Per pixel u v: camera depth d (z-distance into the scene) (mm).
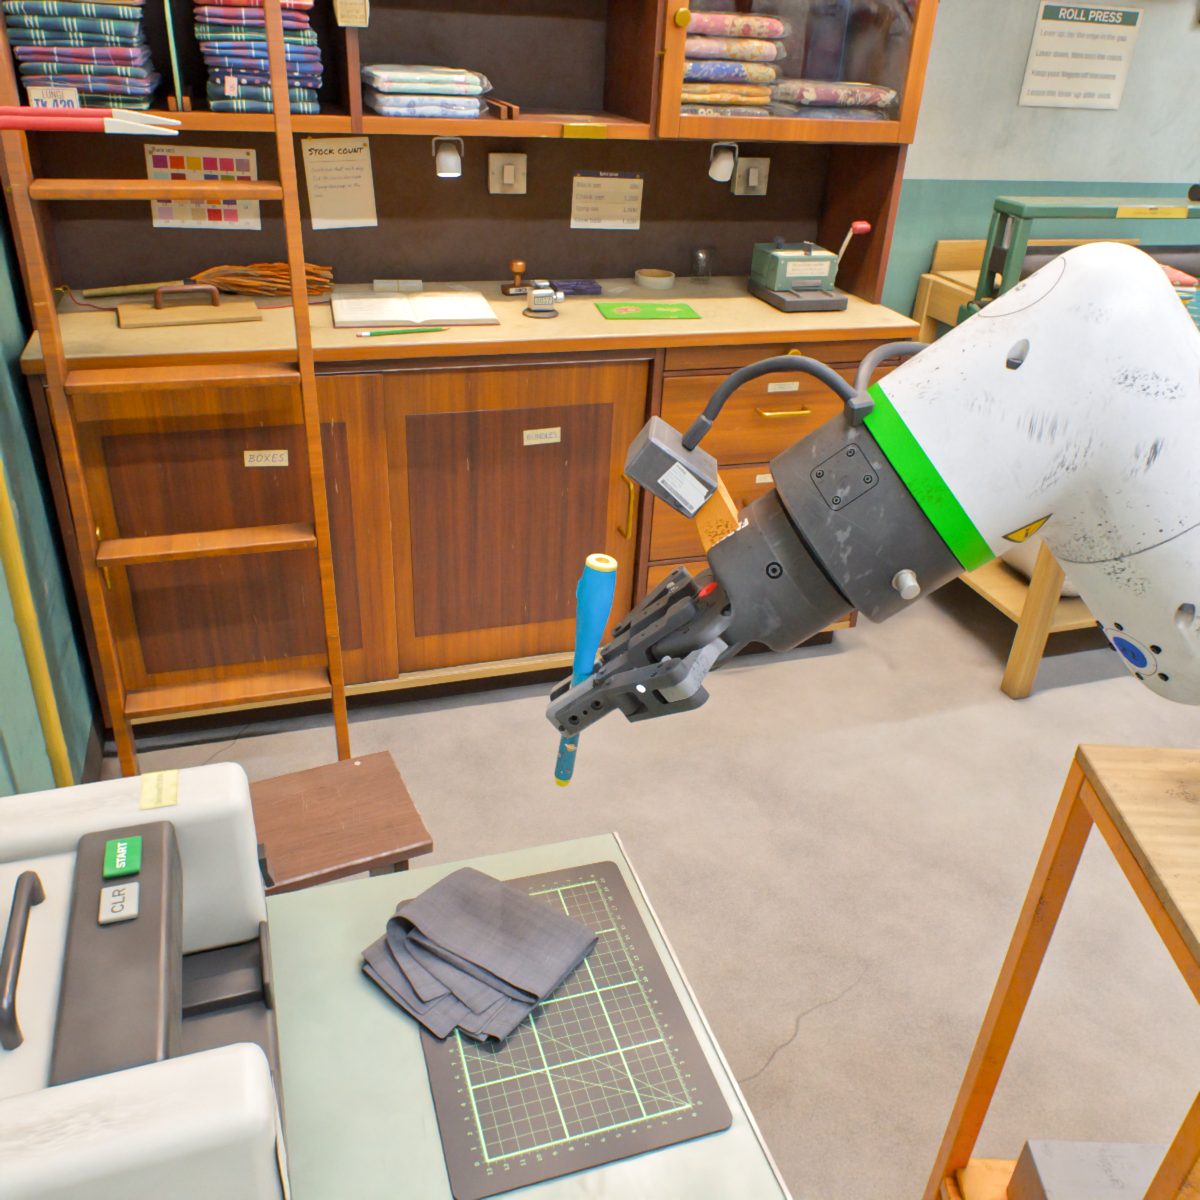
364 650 2149
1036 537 2441
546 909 765
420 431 1977
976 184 2560
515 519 2132
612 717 2301
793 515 491
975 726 2344
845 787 2132
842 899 1858
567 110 2137
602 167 2248
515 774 2113
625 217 2315
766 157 2351
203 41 1713
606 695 557
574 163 2225
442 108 1846
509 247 2268
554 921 755
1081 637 2720
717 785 2116
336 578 2049
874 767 2195
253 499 1920
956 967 1736
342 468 1945
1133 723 2387
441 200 2177
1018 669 2413
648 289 2298
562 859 841
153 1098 480
